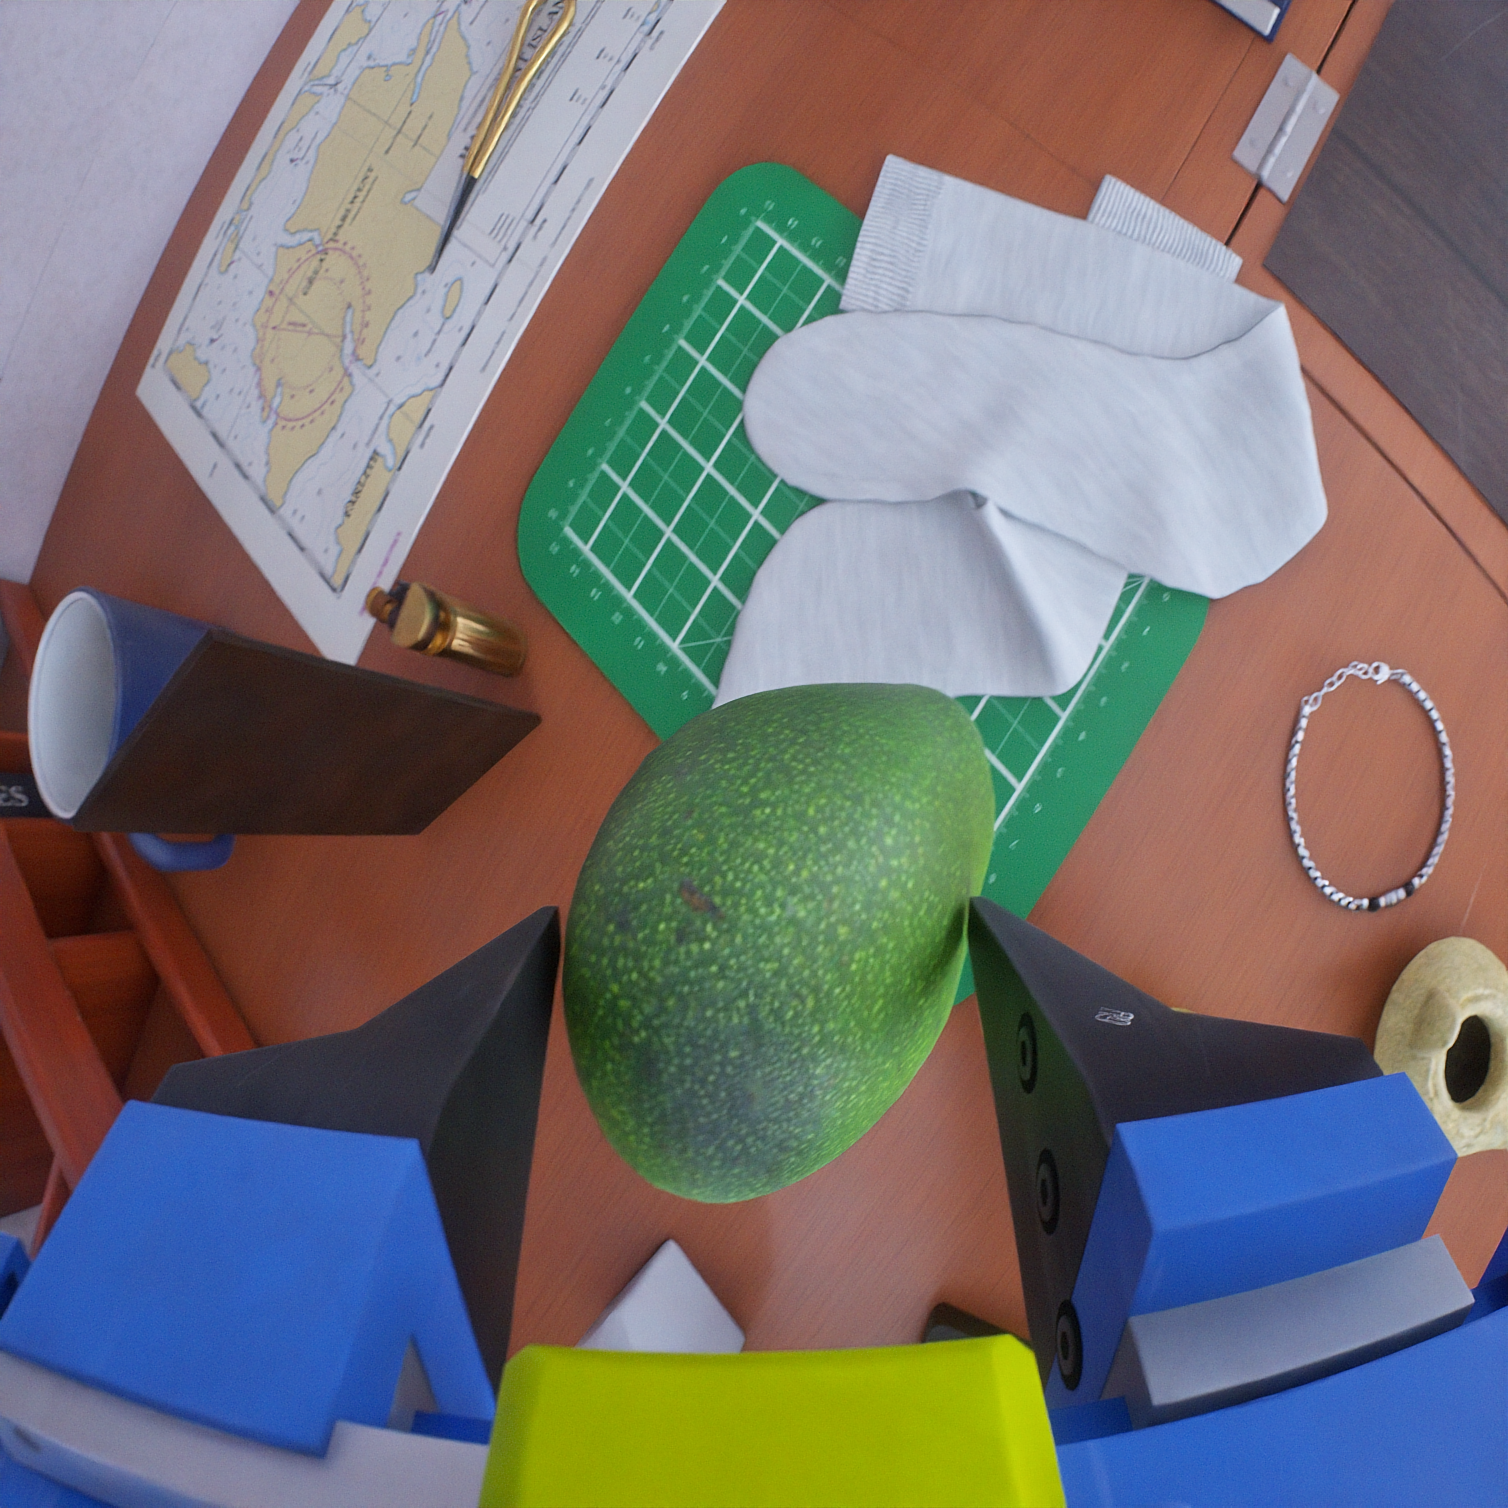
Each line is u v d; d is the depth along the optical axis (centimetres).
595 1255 33.0
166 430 41.6
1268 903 27.1
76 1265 6.0
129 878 37.7
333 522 37.6
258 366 39.7
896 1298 29.9
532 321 35.4
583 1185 33.3
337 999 36.8
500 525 35.3
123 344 43.8
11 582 43.6
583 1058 12.4
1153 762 28.4
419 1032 9.8
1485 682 25.0
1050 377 29.0
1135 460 28.1
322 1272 6.4
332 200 38.9
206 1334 5.8
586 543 34.0
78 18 30.9
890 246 31.0
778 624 31.6
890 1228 30.1
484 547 35.5
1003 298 30.0
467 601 35.6
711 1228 31.8
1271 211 27.6
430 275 36.8
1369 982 25.9
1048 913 29.2
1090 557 28.8
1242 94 27.9
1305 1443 5.8
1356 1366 6.4
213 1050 35.3
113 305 42.1
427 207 37.1
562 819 34.0
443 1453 5.4
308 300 38.9
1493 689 24.9
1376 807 26.1
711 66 33.8
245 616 39.2
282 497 38.6
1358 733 26.4
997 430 29.6
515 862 34.5
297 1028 37.4
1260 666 27.5
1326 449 27.0
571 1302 33.2
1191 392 27.8
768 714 13.6
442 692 27.6
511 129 36.1
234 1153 7.3
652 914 11.7
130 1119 7.5
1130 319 28.6
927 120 31.3
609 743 33.6
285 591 38.3
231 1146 7.4
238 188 41.2
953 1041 29.8
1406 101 25.8
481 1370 8.9
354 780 28.1
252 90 41.9
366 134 38.6
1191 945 27.8
